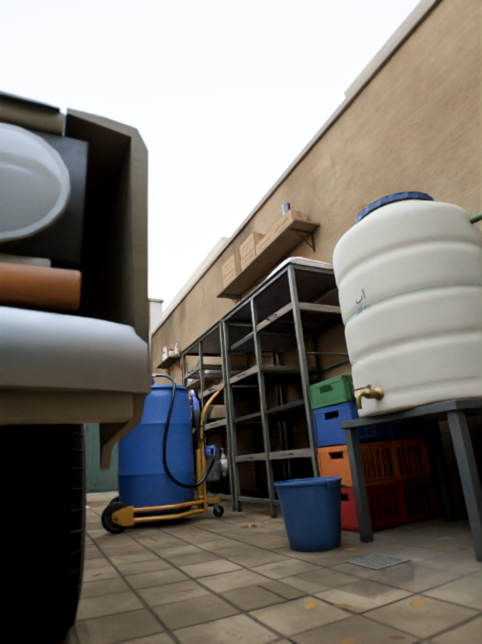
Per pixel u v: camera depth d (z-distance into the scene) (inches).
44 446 33.62
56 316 19.52
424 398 56.53
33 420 18.99
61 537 31.16
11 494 30.61
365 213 76.02
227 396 131.12
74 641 34.73
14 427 34.40
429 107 90.65
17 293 19.50
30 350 17.97
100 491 267.66
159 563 62.07
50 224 21.45
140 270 23.40
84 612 41.76
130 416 20.91
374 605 37.69
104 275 34.62
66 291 20.57
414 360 58.47
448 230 62.87
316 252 127.59
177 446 105.96
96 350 19.76
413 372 58.16
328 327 116.99
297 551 63.12
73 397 19.98
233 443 123.39
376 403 62.30
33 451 33.12
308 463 123.29
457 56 84.15
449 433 80.98
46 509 31.11
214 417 192.25
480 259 63.03
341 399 79.67
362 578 46.75
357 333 67.60
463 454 50.32
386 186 101.89
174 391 109.58
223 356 135.25
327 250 122.53
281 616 37.41
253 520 99.26
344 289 72.00
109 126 25.78
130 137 26.37
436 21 89.49
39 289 20.02
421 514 77.22
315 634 32.67
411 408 58.19
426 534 65.16
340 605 38.56
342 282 73.37
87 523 114.74
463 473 50.07
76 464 33.87
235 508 120.15
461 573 43.64
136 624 37.80
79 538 31.90
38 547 30.21
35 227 20.95
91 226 40.87
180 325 250.89
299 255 136.25
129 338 21.47
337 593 42.18
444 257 61.21
